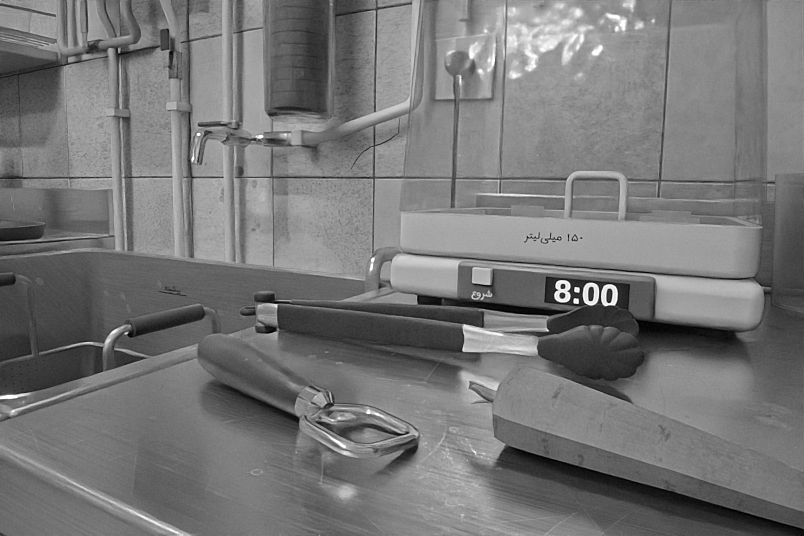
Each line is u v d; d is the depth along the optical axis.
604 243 0.393
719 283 0.361
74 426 0.217
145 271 0.933
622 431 0.177
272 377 0.237
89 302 0.997
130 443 0.204
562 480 0.185
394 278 0.475
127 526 0.159
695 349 0.349
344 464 0.194
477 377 0.290
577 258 0.403
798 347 0.355
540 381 0.198
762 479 0.156
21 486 0.188
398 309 0.374
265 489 0.176
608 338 0.277
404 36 0.768
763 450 0.207
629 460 0.174
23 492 0.188
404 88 0.777
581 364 0.285
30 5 1.185
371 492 0.176
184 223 1.017
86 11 1.008
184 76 0.978
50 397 0.291
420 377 0.288
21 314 0.894
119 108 1.042
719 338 0.377
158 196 1.044
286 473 0.186
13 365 0.805
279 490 0.175
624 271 0.394
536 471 0.191
